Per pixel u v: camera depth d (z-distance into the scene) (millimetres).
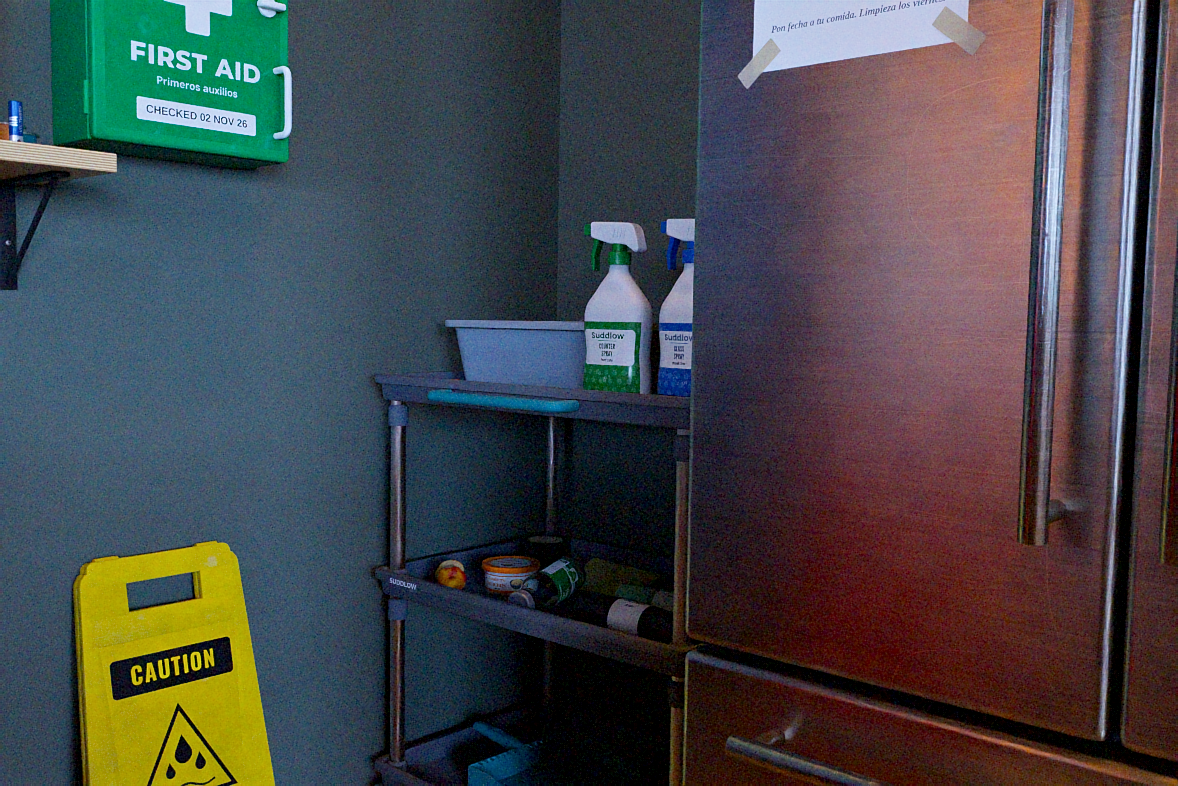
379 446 1878
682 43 1951
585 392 1496
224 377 1654
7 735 1452
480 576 1938
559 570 1726
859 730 1008
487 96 2011
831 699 1026
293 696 1781
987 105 903
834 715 1024
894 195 961
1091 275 855
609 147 2074
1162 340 824
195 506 1632
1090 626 868
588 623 1529
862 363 989
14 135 1242
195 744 1571
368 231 1833
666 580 1931
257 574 1717
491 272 2046
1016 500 902
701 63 1091
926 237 943
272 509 1730
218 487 1658
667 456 2017
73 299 1480
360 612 1871
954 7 917
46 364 1459
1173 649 829
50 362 1463
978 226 912
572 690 2205
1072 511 873
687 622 1135
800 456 1036
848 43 982
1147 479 835
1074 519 872
